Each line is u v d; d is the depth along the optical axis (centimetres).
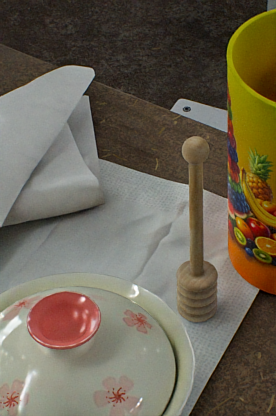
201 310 56.7
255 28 54.2
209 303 56.5
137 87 206.5
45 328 46.3
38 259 60.9
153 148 67.4
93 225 62.7
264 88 57.0
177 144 67.6
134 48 215.2
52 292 49.4
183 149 50.5
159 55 213.3
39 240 61.9
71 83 68.6
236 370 55.2
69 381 45.3
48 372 45.6
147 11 223.9
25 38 218.8
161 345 47.8
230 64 51.5
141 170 66.0
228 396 54.2
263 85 56.8
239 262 58.8
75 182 62.7
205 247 61.1
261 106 50.0
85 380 45.4
